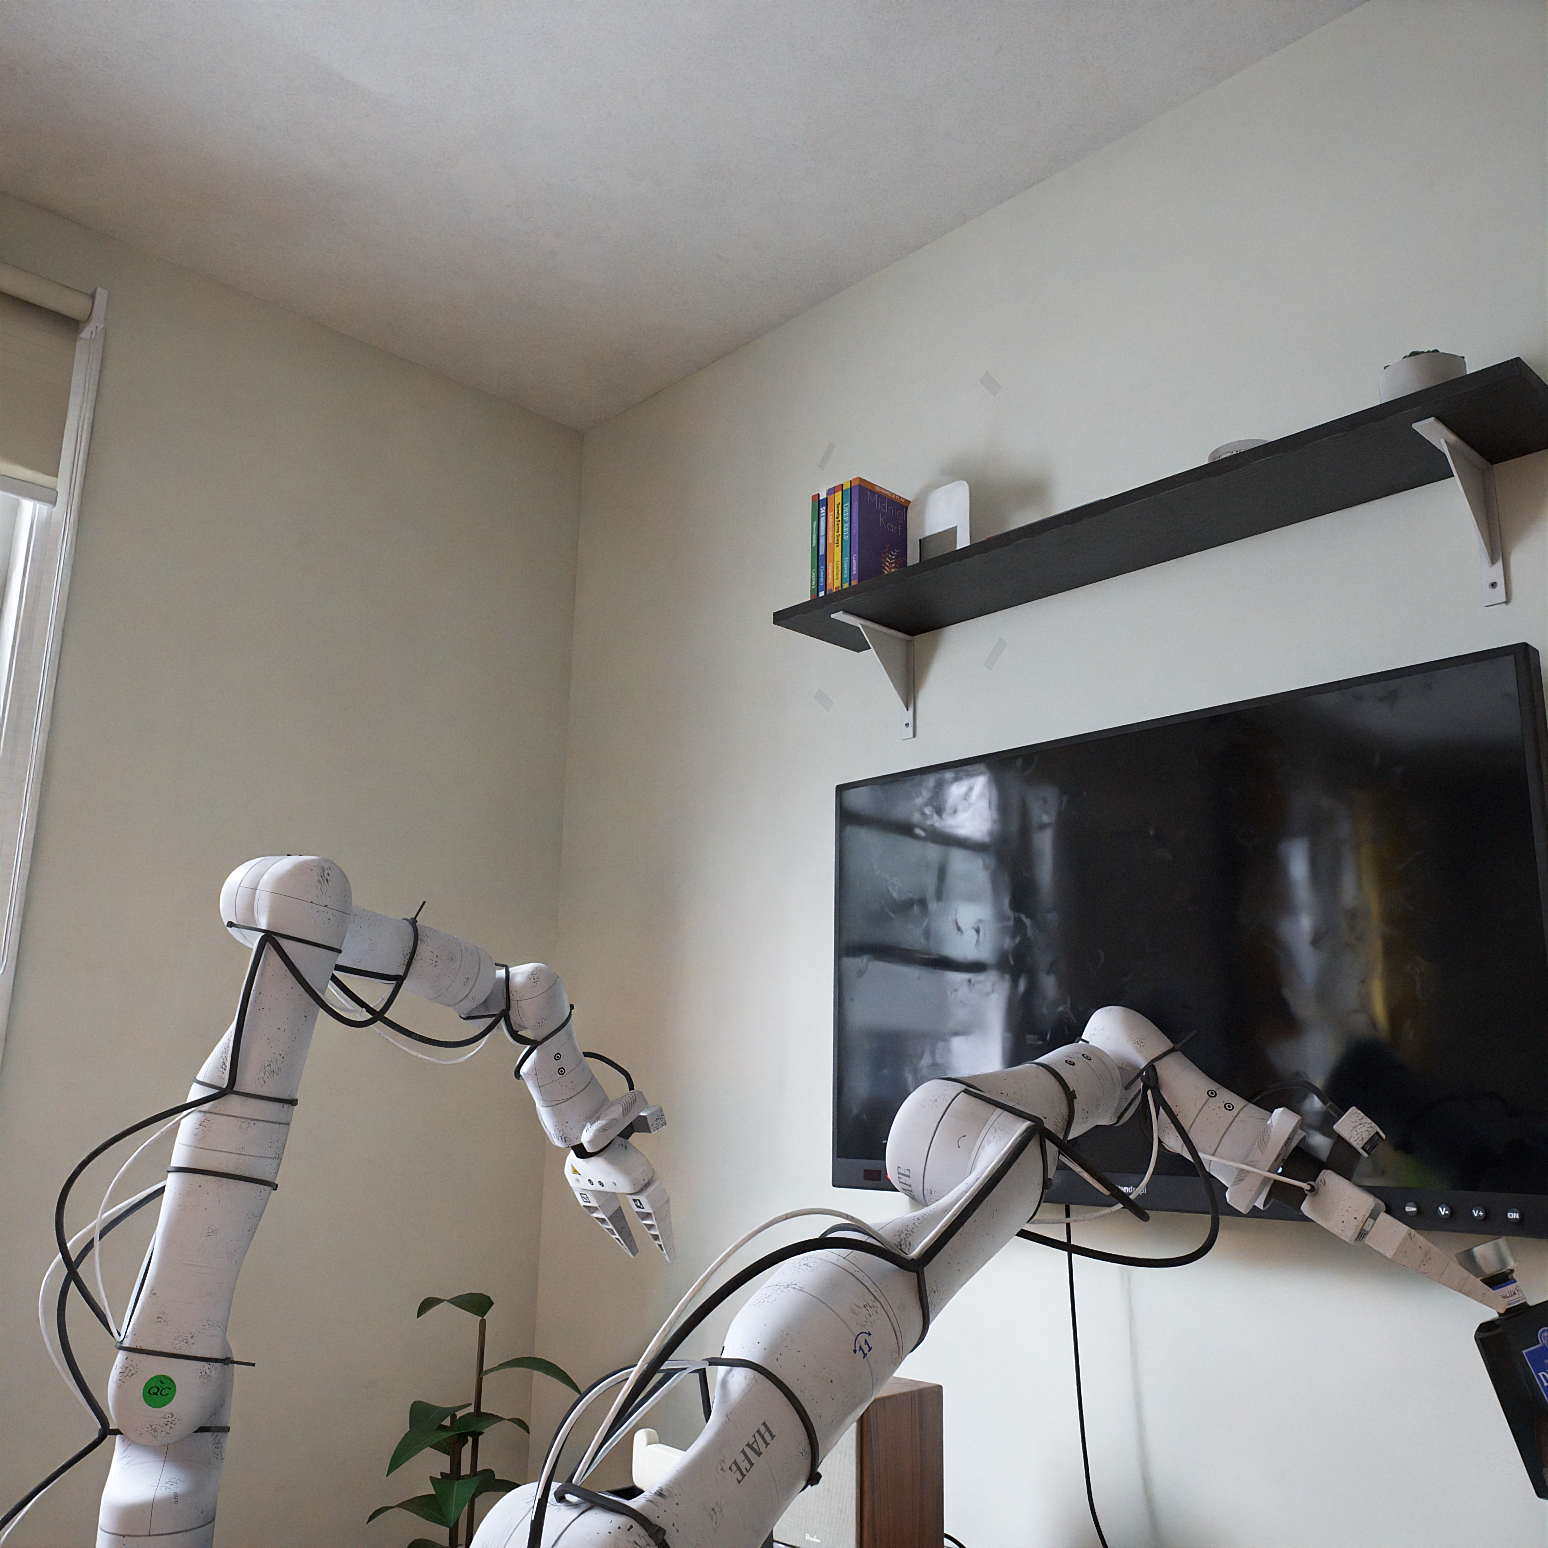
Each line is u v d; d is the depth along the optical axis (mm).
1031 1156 970
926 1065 1767
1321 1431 1438
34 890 1973
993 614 1944
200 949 2120
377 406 2479
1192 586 1720
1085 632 1825
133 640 2122
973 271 2086
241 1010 1233
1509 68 1541
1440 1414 1360
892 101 1865
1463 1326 1358
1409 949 1360
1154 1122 1187
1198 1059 1500
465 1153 2375
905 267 2196
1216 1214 1103
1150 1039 1247
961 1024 1738
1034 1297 1710
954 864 1790
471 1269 2350
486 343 2477
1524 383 1313
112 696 2088
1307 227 1690
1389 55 1650
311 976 1283
